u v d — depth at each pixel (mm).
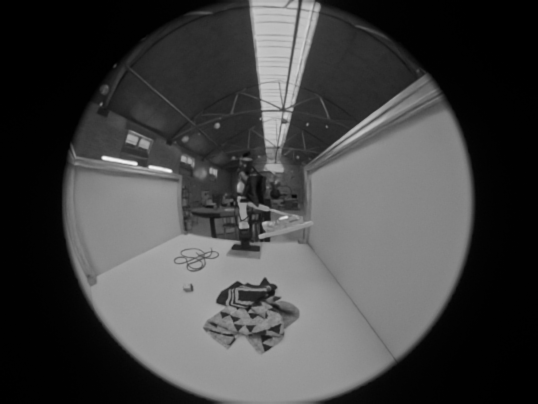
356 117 2816
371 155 173
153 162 2537
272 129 10316
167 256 369
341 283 260
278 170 15561
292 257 574
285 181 15456
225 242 768
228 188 14332
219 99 3048
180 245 558
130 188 213
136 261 164
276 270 455
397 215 100
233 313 173
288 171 15348
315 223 648
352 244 271
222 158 9696
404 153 60
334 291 241
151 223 402
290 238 3022
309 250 638
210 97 2607
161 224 511
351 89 1484
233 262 508
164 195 563
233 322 133
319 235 572
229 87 2551
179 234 732
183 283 240
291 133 8632
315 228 642
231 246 710
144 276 132
